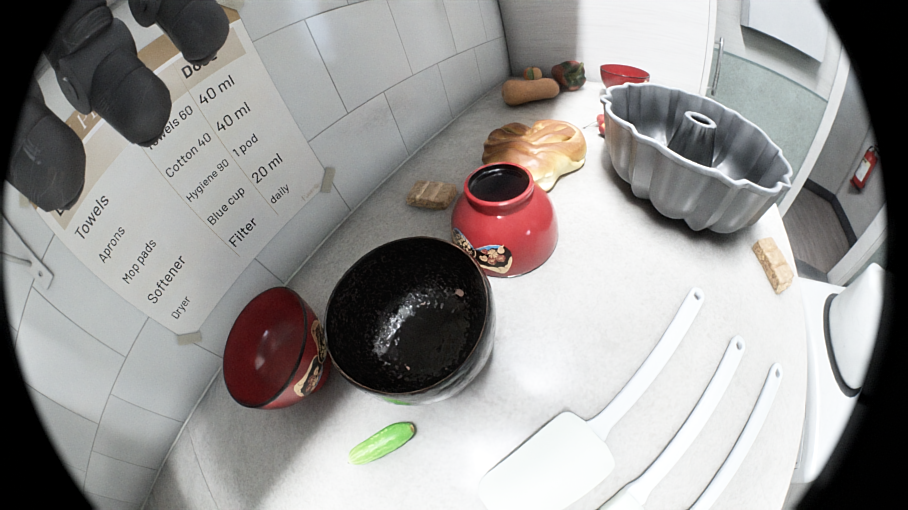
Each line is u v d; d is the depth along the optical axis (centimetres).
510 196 21.5
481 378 18.2
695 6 21.1
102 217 9.5
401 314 22.0
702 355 12.7
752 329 11.2
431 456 14.8
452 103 48.8
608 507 8.1
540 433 12.9
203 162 18.3
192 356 20.2
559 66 46.4
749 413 7.3
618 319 17.8
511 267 22.5
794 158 37.9
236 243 24.0
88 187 7.6
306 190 30.3
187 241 18.7
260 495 12.5
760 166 14.8
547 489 10.4
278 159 25.7
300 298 19.2
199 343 21.2
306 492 13.2
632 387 13.3
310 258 33.3
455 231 24.5
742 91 46.0
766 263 12.9
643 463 9.8
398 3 29.5
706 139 17.1
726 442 7.1
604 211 25.4
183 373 18.9
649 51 37.0
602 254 22.2
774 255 12.2
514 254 21.6
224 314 24.1
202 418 18.8
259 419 18.6
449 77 45.4
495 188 22.7
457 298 21.3
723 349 11.9
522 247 21.3
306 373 15.8
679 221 21.3
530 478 11.3
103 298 10.0
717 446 7.4
